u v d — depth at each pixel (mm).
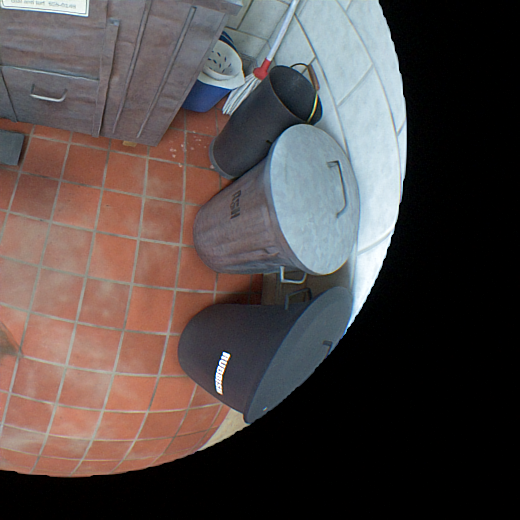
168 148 997
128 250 821
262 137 676
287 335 264
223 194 709
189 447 384
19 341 681
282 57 885
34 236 845
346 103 508
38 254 817
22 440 480
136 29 540
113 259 809
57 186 928
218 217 669
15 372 629
